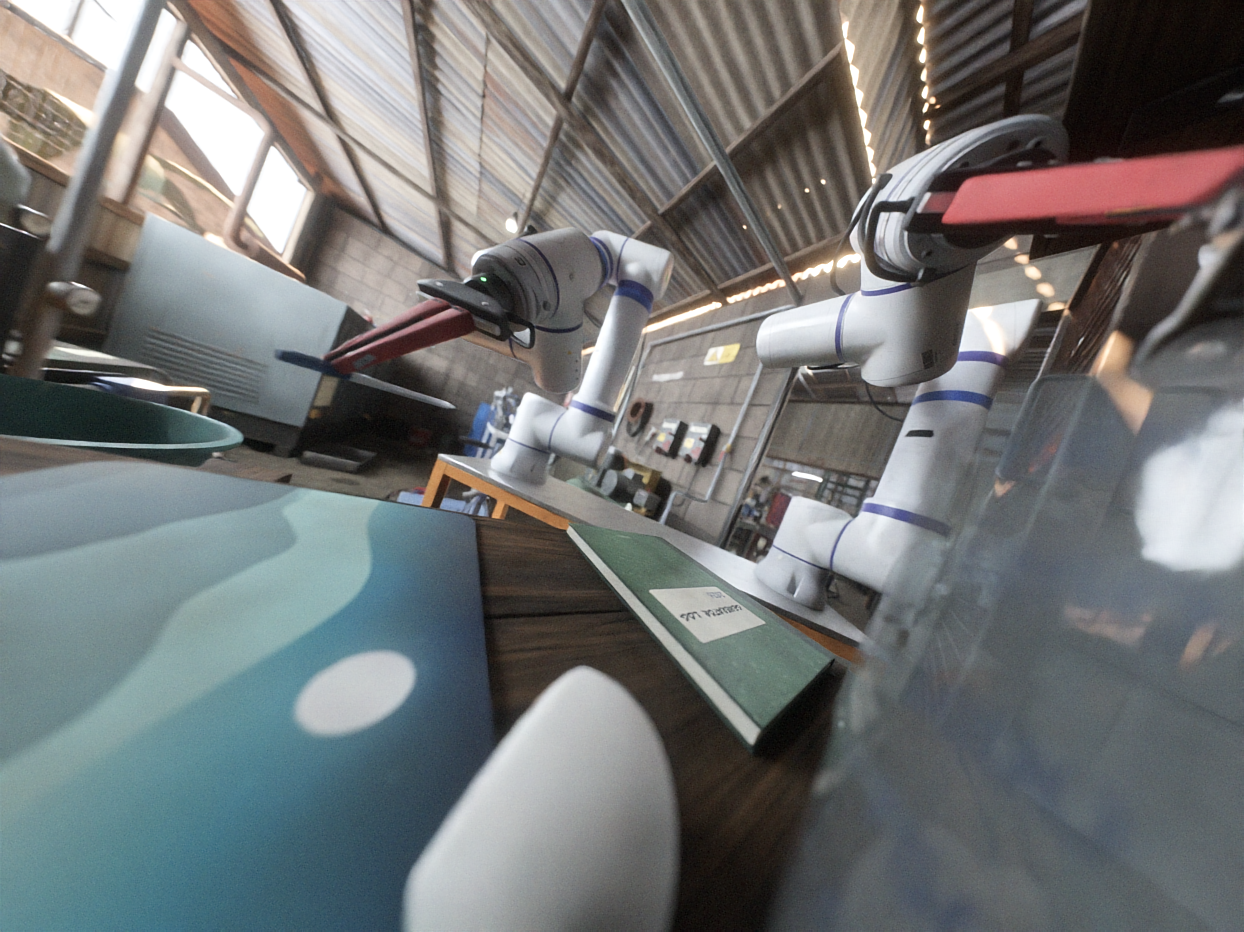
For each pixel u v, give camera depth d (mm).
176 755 65
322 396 2005
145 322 1444
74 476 131
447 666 116
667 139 1328
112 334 1397
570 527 348
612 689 94
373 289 3285
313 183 2595
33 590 83
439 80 1445
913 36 1074
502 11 1094
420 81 1430
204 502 150
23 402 379
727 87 1081
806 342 402
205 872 53
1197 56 142
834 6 813
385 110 1728
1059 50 929
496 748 98
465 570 187
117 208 1399
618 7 980
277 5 1336
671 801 74
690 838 93
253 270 1606
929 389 607
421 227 2972
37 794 53
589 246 388
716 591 310
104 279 1490
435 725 94
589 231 2145
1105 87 161
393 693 98
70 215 495
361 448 2731
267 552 135
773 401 1618
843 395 8329
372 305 3315
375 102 1696
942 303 281
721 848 93
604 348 801
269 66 1712
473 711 103
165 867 52
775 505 5409
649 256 751
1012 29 976
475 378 4147
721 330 2165
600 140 1458
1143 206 88
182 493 150
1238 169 72
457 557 199
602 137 1445
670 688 160
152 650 82
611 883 52
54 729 61
